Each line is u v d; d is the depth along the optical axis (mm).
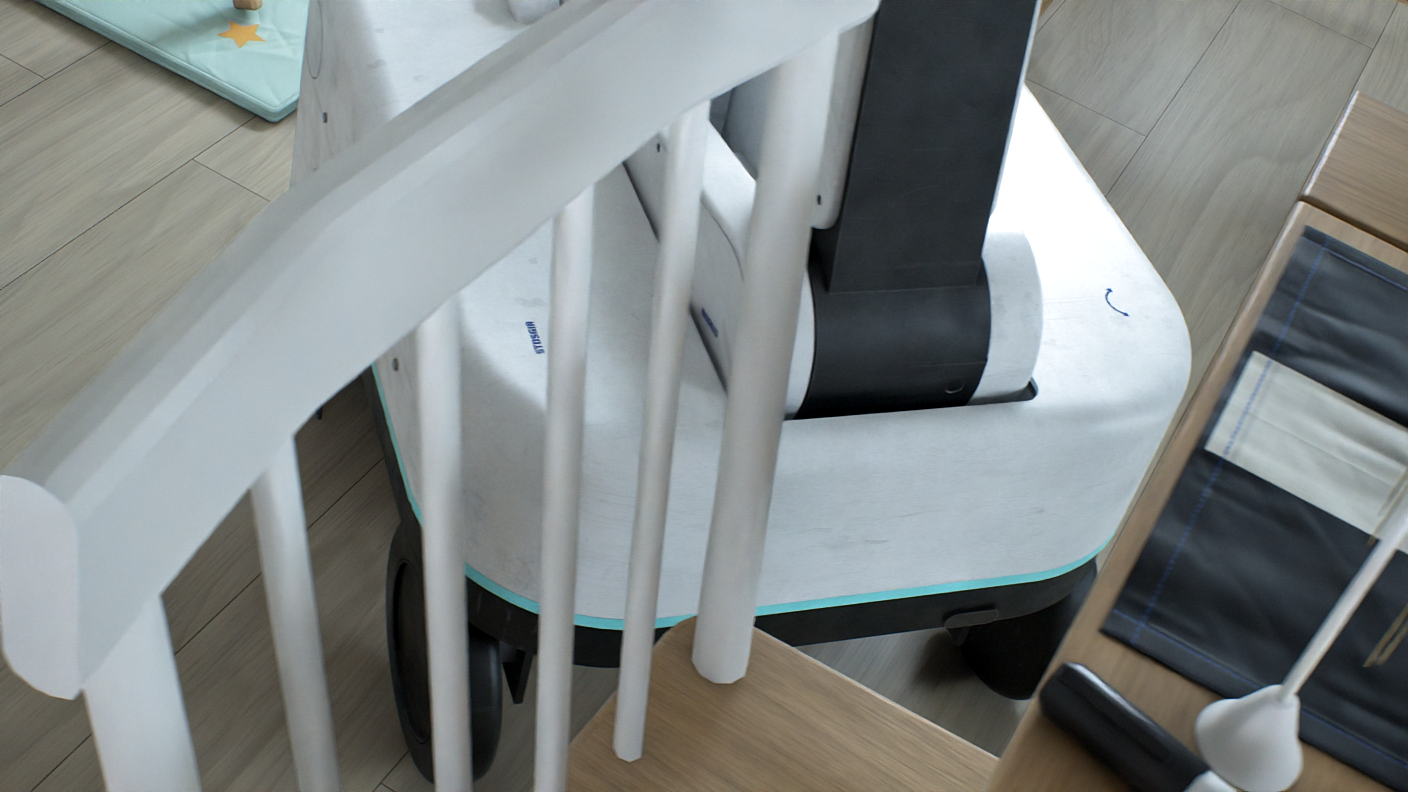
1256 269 1987
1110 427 1167
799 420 1099
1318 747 493
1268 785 479
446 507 571
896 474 1123
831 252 1083
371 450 1531
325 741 552
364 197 454
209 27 1878
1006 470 1155
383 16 1309
